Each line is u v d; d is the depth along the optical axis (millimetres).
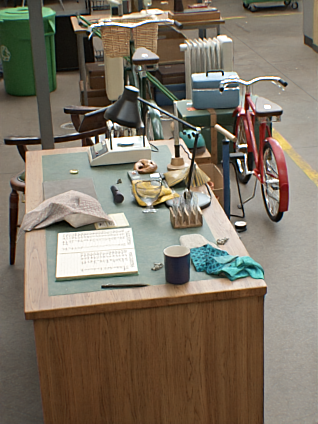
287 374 3463
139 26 5412
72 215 2977
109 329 2514
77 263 2696
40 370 2529
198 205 3097
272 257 4492
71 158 3721
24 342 3789
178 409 2648
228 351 2600
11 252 4516
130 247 2792
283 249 4579
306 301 4029
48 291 2552
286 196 4606
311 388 3364
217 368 2616
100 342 2525
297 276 4275
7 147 6498
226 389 2647
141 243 2848
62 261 2715
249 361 2623
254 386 2659
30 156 3774
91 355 2536
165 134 6635
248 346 2604
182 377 2609
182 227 2952
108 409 2611
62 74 8748
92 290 2545
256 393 2669
